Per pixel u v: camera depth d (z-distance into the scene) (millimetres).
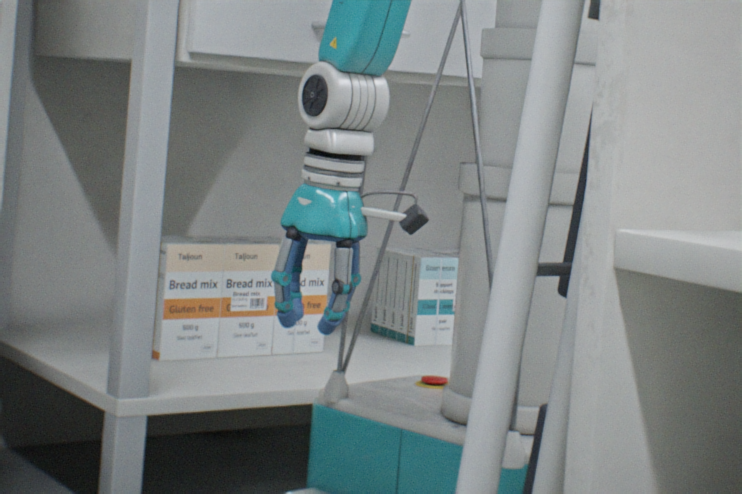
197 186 2449
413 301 2329
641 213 685
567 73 741
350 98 1389
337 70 1392
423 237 2732
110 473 1773
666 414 701
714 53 710
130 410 1776
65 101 2305
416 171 2716
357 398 1683
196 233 2452
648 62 683
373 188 2660
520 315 755
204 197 2458
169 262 2034
